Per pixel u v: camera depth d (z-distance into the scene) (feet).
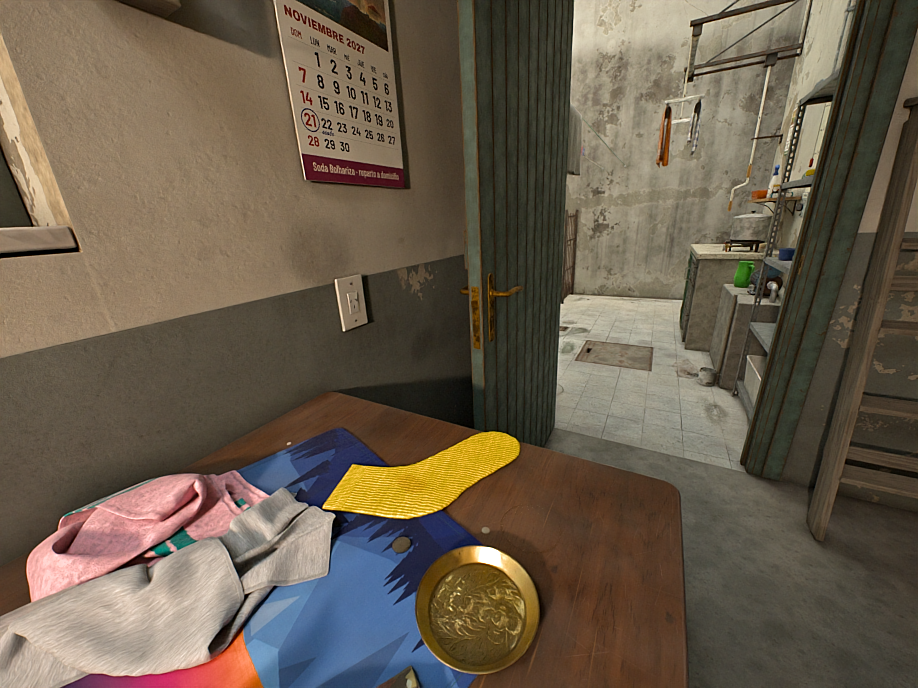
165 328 1.580
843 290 4.239
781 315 4.743
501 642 0.917
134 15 1.362
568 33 4.600
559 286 5.826
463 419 4.436
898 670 3.001
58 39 1.200
